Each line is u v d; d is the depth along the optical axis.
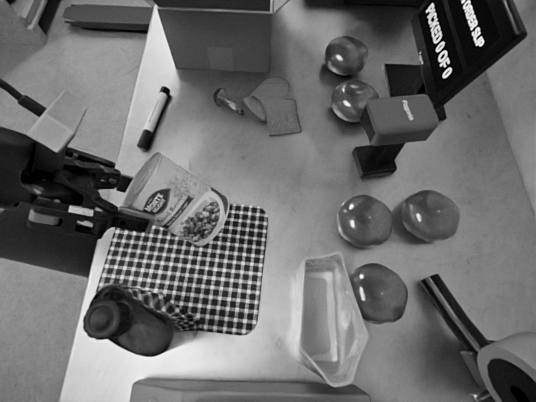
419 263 0.477
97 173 0.332
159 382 0.376
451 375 0.418
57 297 1.286
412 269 0.473
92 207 0.291
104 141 1.587
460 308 0.414
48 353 1.204
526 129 0.544
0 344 1.212
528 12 0.549
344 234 0.457
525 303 0.457
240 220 0.494
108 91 1.713
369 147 0.536
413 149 0.558
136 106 0.578
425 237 0.460
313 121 0.576
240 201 0.509
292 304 0.448
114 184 0.358
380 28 0.678
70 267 0.719
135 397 0.367
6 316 1.252
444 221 0.448
